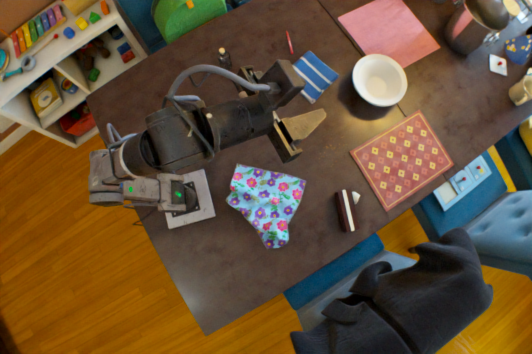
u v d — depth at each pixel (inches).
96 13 42.95
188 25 43.47
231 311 35.33
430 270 31.53
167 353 61.54
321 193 37.60
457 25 36.90
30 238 65.45
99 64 57.43
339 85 39.89
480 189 48.33
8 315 62.07
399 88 37.44
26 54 43.48
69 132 63.95
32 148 69.19
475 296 25.46
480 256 38.07
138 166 15.33
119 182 18.78
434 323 25.22
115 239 65.61
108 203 20.76
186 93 39.76
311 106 39.40
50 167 68.35
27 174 68.08
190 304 35.44
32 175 68.03
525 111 39.50
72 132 64.61
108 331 62.15
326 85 39.54
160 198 28.63
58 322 62.21
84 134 68.43
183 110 13.95
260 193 37.43
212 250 36.51
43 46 43.19
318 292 46.31
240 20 41.57
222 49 36.46
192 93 39.75
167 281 64.19
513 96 38.90
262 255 36.42
